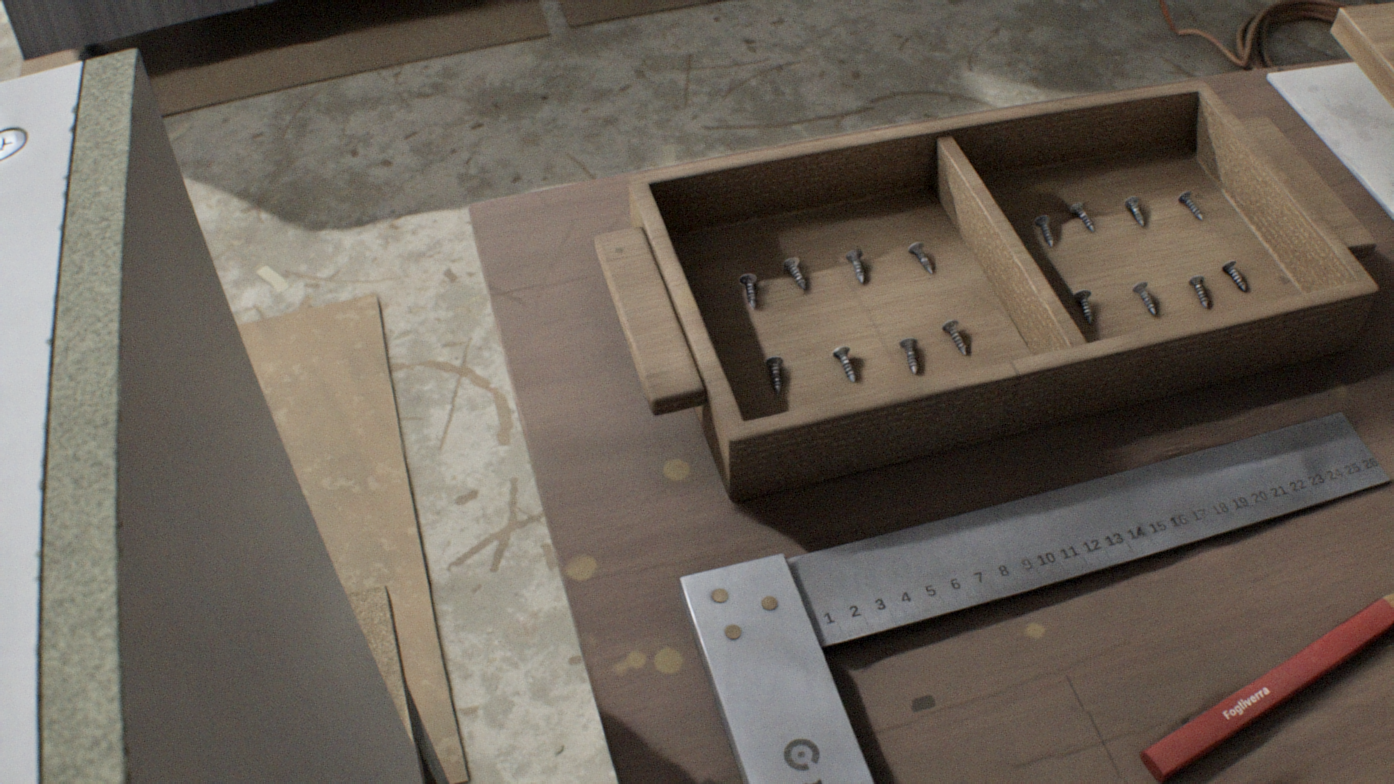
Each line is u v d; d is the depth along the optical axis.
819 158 0.603
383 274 1.753
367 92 2.022
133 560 0.275
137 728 0.247
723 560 0.504
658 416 0.550
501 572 1.449
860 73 2.046
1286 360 0.565
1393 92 0.639
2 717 0.239
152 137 0.389
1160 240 0.615
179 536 0.323
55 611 0.255
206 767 0.292
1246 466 0.529
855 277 0.596
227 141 1.950
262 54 2.093
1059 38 2.122
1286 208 0.591
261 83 2.039
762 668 0.460
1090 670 0.472
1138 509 0.514
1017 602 0.492
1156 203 0.632
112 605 0.256
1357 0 2.249
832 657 0.477
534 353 0.573
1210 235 0.618
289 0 2.202
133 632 0.261
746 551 0.507
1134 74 2.061
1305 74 0.712
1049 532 0.506
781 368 0.561
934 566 0.495
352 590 1.426
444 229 1.810
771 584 0.483
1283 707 0.460
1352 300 0.545
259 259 1.775
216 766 0.301
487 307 1.711
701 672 0.473
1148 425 0.547
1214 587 0.495
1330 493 0.520
